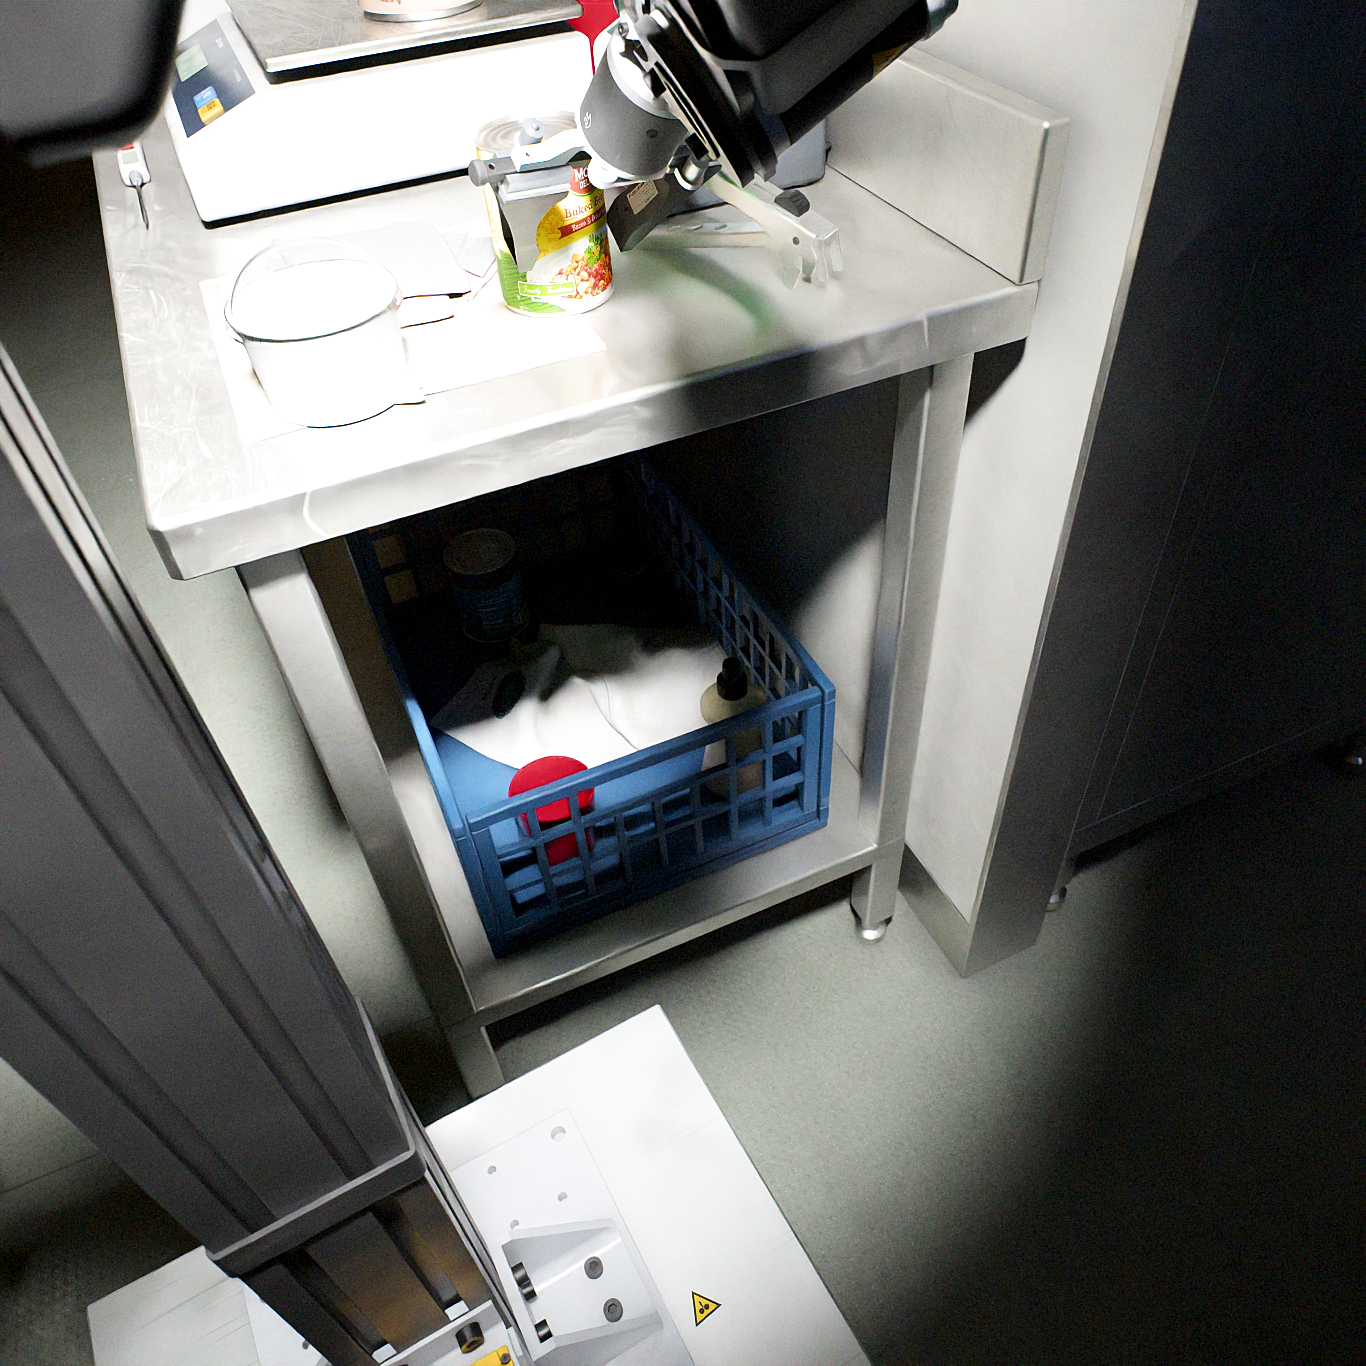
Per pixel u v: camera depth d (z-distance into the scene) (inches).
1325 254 28.55
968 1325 39.08
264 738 61.79
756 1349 22.58
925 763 45.00
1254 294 28.41
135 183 35.68
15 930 8.71
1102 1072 45.40
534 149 22.82
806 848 44.68
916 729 40.27
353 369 23.83
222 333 28.28
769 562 53.93
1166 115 23.42
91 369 94.59
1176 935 49.75
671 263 29.93
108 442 85.75
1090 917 50.66
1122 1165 42.71
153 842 8.85
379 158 33.66
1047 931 50.26
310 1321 14.60
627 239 27.34
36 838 7.86
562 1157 25.21
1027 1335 38.75
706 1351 22.60
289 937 10.02
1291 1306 38.95
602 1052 27.41
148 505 22.91
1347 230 28.31
